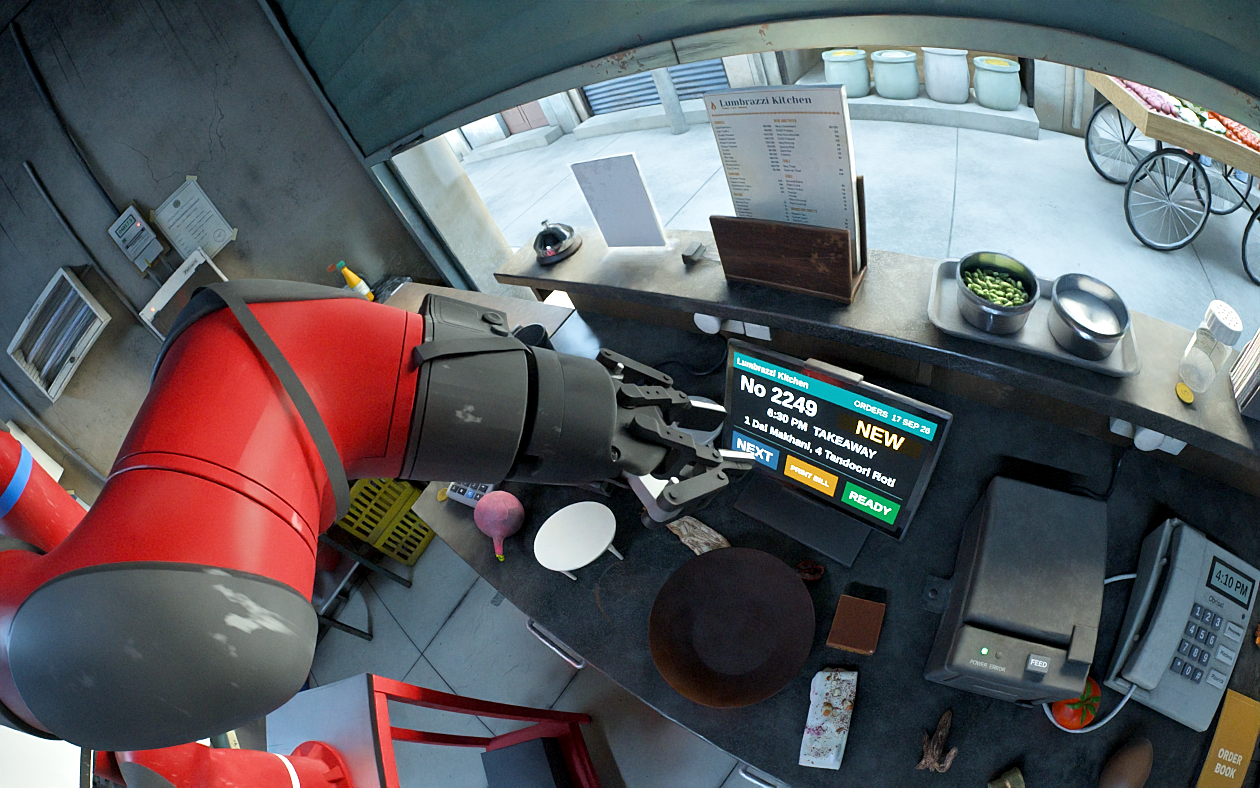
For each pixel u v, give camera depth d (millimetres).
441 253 1659
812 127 354
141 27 579
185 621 65
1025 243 1705
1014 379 321
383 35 754
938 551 418
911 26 317
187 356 113
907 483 382
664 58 529
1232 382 164
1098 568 231
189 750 236
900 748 304
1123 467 343
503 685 1363
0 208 377
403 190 1455
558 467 227
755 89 360
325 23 804
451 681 1425
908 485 382
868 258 472
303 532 119
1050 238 1651
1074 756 196
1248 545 158
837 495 453
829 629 419
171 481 82
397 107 963
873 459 404
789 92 339
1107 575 290
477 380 194
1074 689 188
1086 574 235
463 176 1578
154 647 57
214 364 115
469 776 1152
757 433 507
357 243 1591
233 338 127
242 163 1125
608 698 1233
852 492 436
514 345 216
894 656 370
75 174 612
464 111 832
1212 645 131
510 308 1086
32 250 545
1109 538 311
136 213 832
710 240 604
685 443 269
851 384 394
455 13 633
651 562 551
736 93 373
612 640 500
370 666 1561
